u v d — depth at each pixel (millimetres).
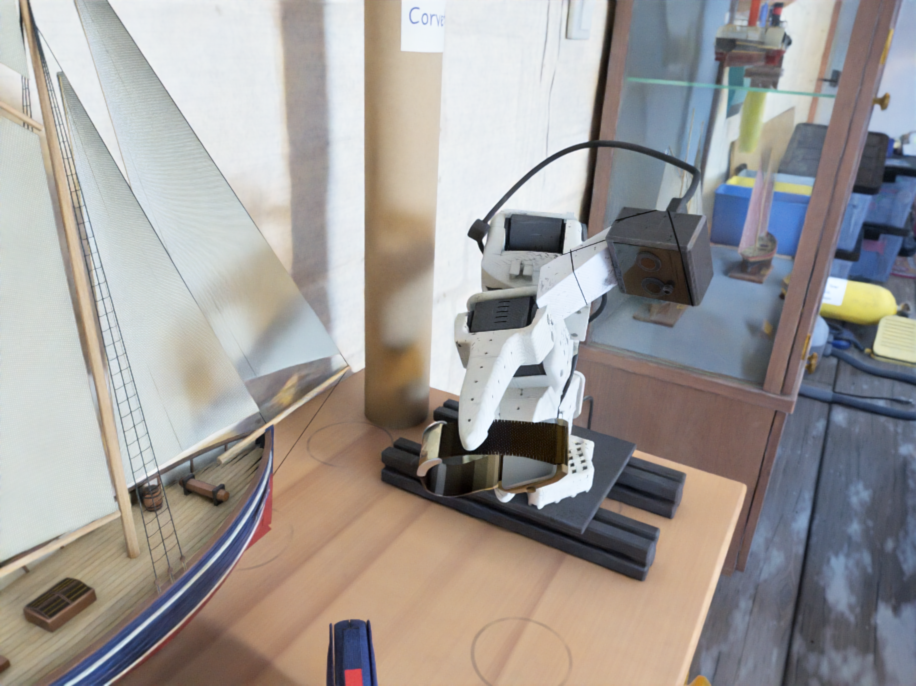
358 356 851
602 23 1275
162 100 370
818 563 1695
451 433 319
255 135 622
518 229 418
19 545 347
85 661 329
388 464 603
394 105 576
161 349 409
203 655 439
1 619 359
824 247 1223
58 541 359
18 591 378
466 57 897
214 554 399
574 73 1232
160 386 413
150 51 513
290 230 694
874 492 1979
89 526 372
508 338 337
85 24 331
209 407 446
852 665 1422
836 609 1561
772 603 1566
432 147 603
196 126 566
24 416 340
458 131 924
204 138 576
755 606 1555
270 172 650
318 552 529
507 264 396
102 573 389
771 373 1335
